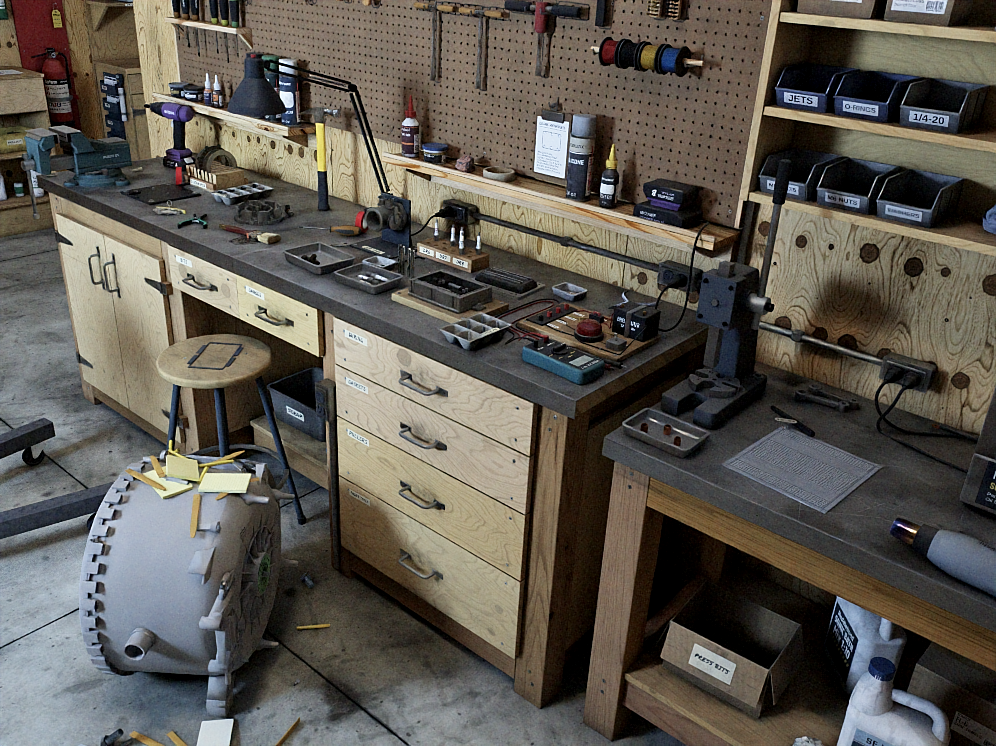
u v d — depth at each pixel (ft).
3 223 17.266
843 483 5.632
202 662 6.740
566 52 7.521
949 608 4.788
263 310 8.048
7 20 17.177
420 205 9.360
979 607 4.678
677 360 7.388
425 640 7.961
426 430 7.062
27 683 7.294
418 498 7.405
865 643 6.404
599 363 6.220
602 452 6.088
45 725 6.924
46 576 8.488
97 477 10.035
